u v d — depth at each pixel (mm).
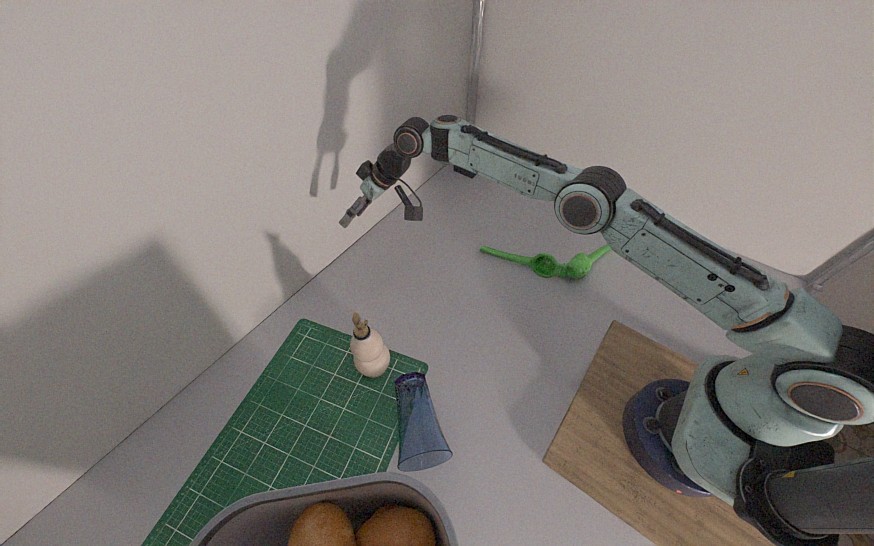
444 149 492
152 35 392
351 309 764
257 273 676
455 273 818
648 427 545
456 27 804
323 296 785
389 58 686
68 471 557
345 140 696
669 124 749
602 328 725
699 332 715
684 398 501
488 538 520
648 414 561
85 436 552
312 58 557
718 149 726
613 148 853
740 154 709
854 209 658
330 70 594
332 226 786
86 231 428
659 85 715
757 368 408
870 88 552
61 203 397
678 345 699
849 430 1281
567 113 865
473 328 730
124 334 525
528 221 916
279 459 587
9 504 508
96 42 360
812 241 731
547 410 629
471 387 656
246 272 653
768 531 353
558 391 649
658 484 542
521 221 916
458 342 712
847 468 298
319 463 582
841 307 1180
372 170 564
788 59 585
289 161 614
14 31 316
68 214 407
